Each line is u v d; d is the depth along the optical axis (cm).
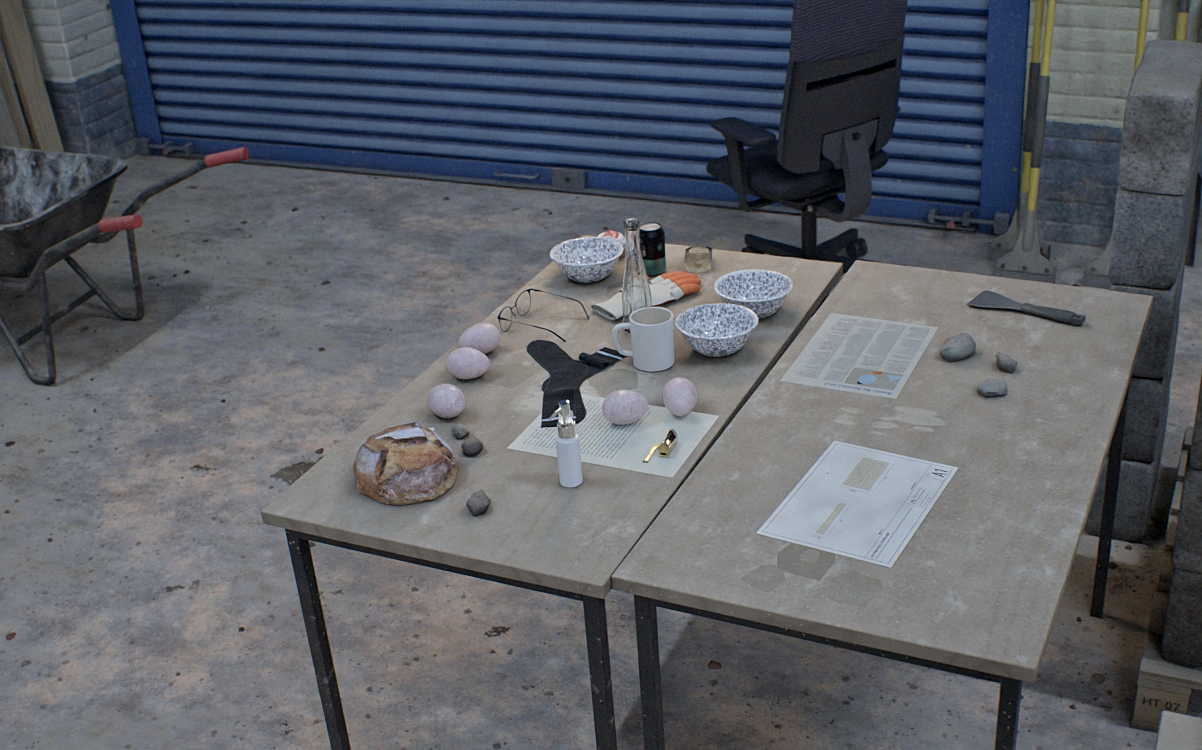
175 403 426.2
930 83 485.8
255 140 622.6
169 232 557.1
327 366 441.2
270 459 392.3
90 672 313.0
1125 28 446.5
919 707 285.0
